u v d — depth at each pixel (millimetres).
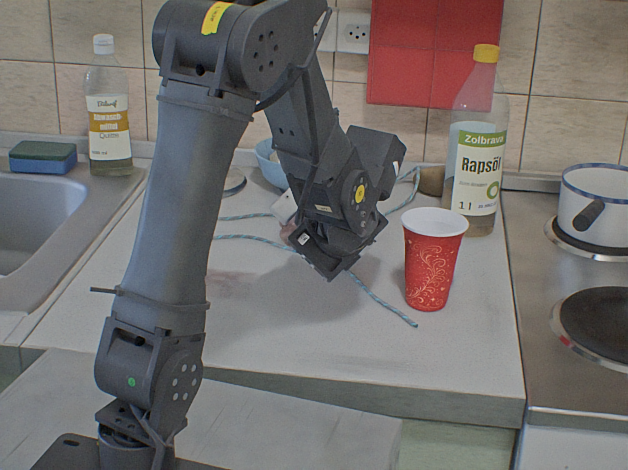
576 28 1350
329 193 873
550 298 1134
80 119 1520
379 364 988
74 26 1452
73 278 1148
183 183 686
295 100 786
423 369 981
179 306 692
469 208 1262
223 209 1348
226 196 1386
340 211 898
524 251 1253
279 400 886
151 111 1497
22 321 1043
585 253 1245
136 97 1490
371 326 1059
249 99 704
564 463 953
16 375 1039
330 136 841
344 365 984
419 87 1363
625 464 943
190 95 679
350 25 1353
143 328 695
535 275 1189
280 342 1021
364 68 1420
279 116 811
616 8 1330
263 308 1089
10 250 1507
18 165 1449
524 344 1034
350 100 1445
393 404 965
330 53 1416
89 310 1071
